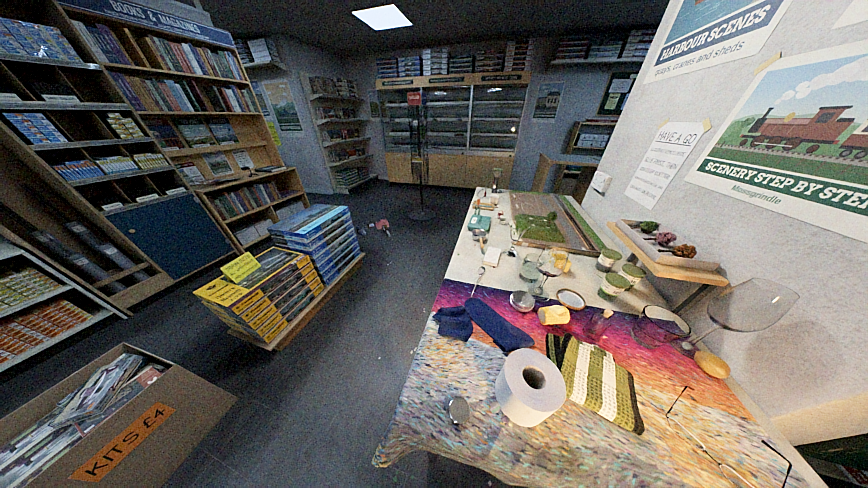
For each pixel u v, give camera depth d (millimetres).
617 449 315
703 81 568
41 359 1126
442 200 3557
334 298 1616
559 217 1054
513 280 673
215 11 1963
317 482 767
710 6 567
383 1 1924
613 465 299
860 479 597
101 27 1191
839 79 318
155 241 1500
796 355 328
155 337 1293
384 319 1448
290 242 1356
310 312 1426
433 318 542
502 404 355
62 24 1041
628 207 830
